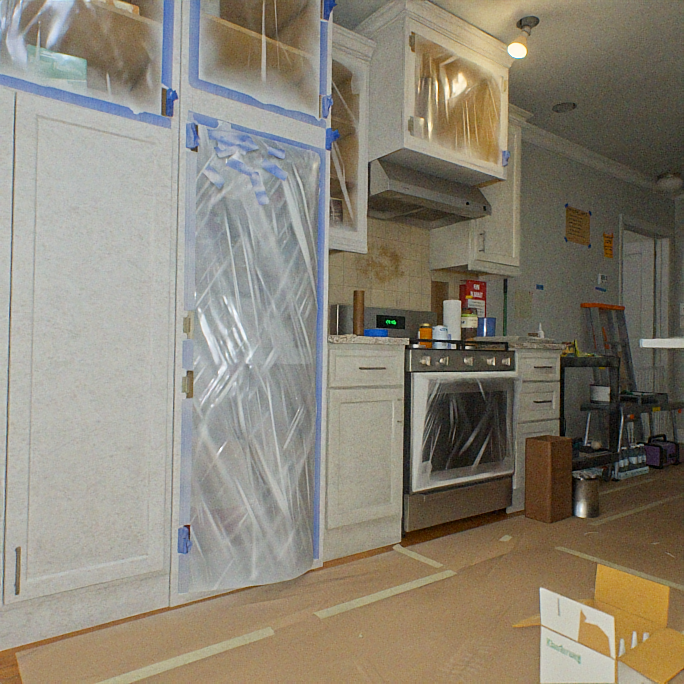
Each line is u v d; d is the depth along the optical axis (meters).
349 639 1.600
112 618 1.686
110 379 1.661
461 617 1.745
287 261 1.960
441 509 2.545
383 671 1.443
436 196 2.759
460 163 2.718
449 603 1.841
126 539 1.688
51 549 1.565
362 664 1.473
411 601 1.852
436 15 2.572
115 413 1.669
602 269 4.646
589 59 3.046
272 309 1.923
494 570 2.129
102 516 1.647
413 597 1.882
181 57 1.806
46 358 1.559
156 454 1.741
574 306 4.388
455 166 2.799
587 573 2.114
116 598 1.693
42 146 1.558
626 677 1.004
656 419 5.459
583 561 2.237
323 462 2.141
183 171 1.807
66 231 1.589
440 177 2.978
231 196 1.880
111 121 1.662
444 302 3.110
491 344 2.972
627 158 4.559
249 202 1.901
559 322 4.261
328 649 1.545
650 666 0.970
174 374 1.796
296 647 1.553
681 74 3.191
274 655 1.510
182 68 1.806
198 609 1.768
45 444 1.557
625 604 1.175
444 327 2.652
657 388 5.457
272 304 1.924
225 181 1.872
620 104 3.584
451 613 1.771
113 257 1.667
